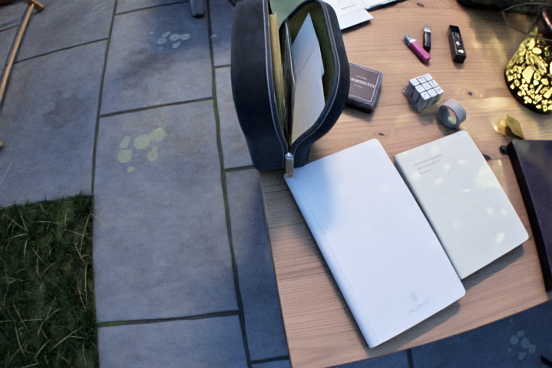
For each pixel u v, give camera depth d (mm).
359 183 473
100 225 1223
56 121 1403
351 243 439
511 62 567
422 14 648
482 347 1077
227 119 1419
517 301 426
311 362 396
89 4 1730
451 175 483
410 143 522
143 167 1323
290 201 479
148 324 1091
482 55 610
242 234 1231
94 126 1394
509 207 465
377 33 616
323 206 458
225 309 1124
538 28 472
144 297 1126
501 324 1109
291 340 407
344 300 428
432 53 603
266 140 417
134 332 1076
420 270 427
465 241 443
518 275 441
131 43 1591
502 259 451
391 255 434
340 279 423
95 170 1312
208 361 1052
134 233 1216
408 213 457
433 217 456
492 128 541
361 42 604
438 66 590
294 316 419
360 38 608
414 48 594
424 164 488
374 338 393
